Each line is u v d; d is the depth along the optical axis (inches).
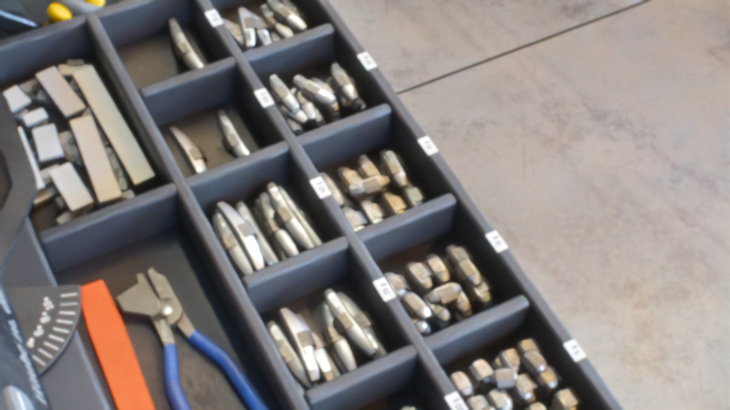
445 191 36.39
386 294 33.48
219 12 42.89
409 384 33.48
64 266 35.73
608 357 72.27
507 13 91.03
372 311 34.73
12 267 33.79
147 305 34.67
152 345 34.34
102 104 39.09
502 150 82.41
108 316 34.64
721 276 76.19
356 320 34.37
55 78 39.77
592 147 82.76
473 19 90.53
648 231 78.31
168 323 34.31
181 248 36.50
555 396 32.54
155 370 33.83
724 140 83.44
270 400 33.31
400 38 89.07
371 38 89.00
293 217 35.96
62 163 38.49
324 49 40.64
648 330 73.54
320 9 40.92
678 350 72.69
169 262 36.16
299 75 41.05
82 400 31.22
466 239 36.25
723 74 87.47
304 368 33.20
